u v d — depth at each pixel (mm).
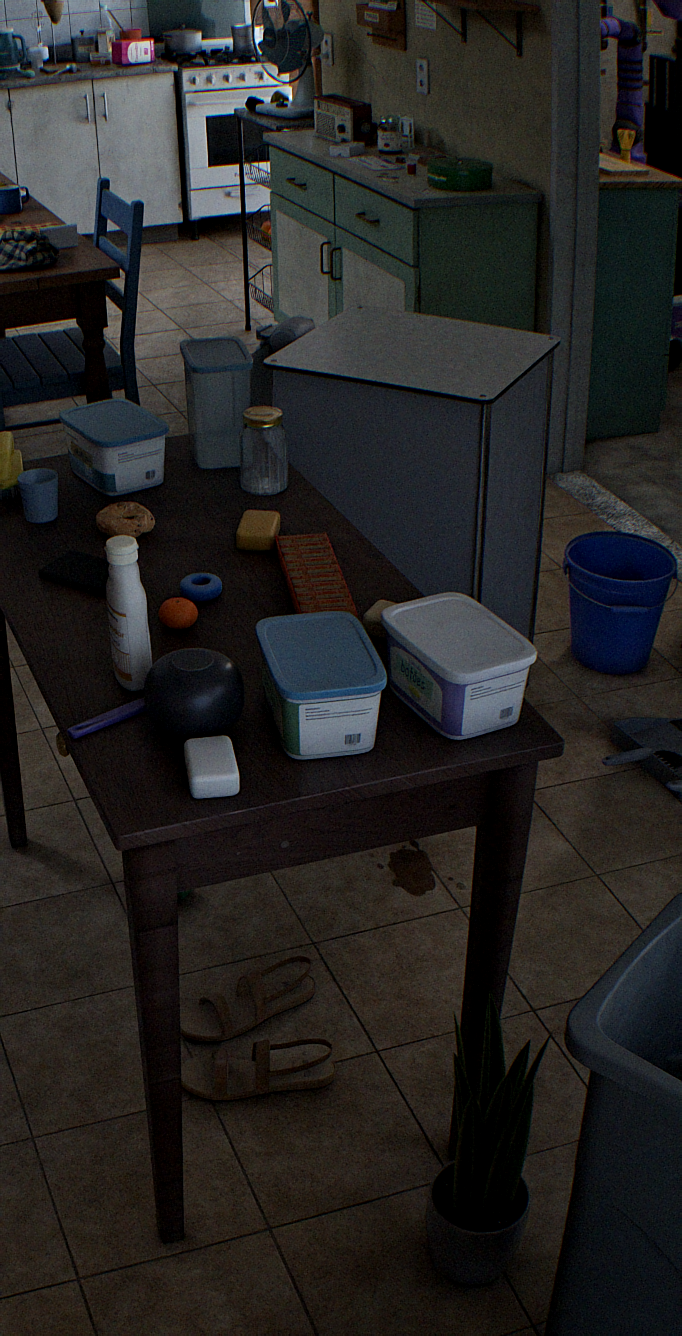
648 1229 1343
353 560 2210
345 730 1776
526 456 2763
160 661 1838
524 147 3829
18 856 3016
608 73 5032
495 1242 2037
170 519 2367
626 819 2951
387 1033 2542
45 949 2787
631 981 1351
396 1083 2451
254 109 4932
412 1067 2474
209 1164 2352
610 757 3018
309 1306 2124
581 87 3548
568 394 4139
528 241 3910
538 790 3049
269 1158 2351
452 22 3959
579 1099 2383
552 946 2675
